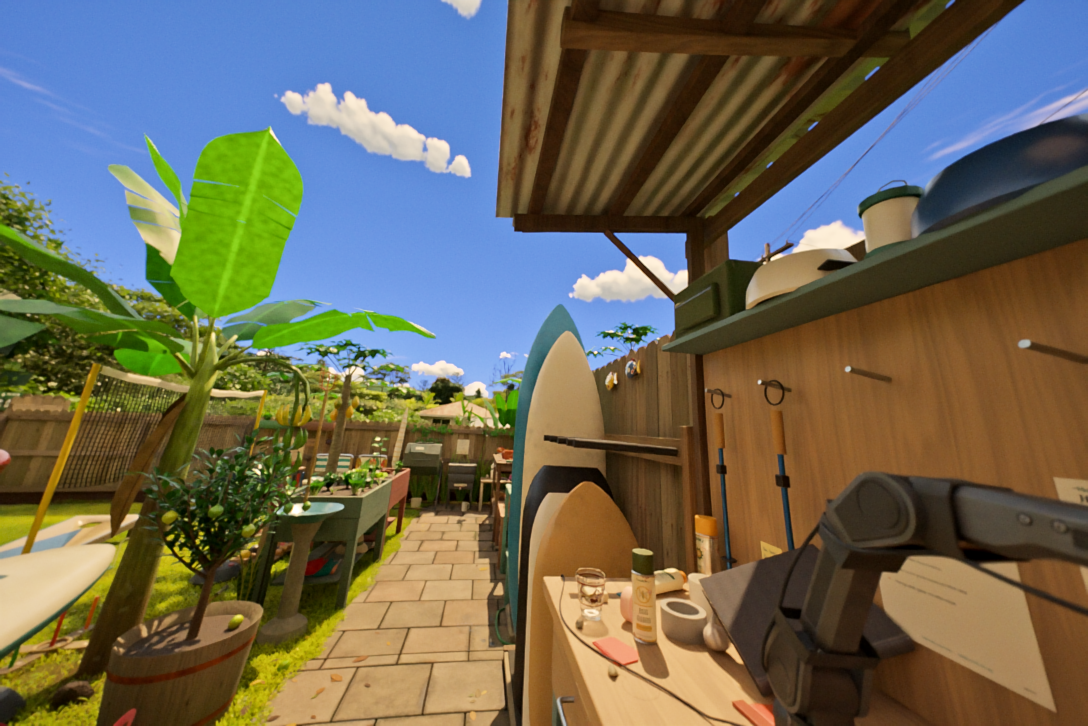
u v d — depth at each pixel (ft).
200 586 10.437
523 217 4.933
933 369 2.447
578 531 5.547
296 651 7.730
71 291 52.531
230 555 6.575
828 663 1.528
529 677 4.918
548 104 3.450
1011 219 1.807
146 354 10.689
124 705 5.387
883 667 2.631
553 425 7.555
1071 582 1.897
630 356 7.583
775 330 3.644
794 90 3.545
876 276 2.420
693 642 2.955
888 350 2.703
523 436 8.009
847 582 1.449
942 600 2.336
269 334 8.556
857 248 3.121
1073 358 1.876
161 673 5.475
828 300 2.840
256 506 6.299
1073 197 1.652
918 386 2.515
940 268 2.286
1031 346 1.855
